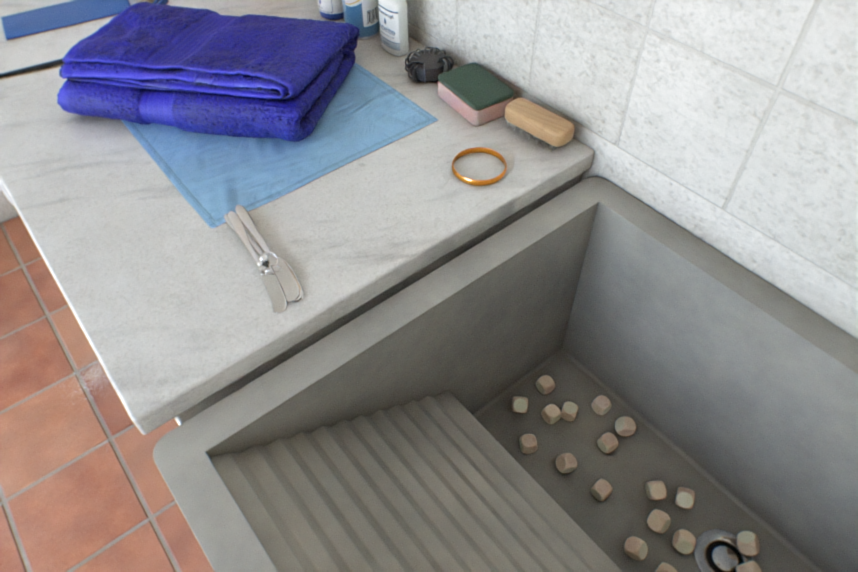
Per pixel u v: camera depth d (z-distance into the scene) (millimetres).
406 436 721
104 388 1610
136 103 814
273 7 1075
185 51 849
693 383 806
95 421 1548
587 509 844
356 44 935
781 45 557
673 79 660
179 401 579
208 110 795
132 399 571
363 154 800
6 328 1744
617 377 933
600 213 789
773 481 776
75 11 1068
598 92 750
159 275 671
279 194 753
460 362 802
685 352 789
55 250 698
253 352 606
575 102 787
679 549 794
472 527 643
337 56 881
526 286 793
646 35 661
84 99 824
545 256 777
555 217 762
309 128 808
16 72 947
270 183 766
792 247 645
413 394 771
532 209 807
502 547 639
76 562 1328
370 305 702
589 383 973
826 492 716
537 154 795
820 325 648
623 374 917
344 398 670
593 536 820
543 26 768
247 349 605
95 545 1350
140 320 631
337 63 877
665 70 663
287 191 756
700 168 687
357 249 691
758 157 627
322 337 680
